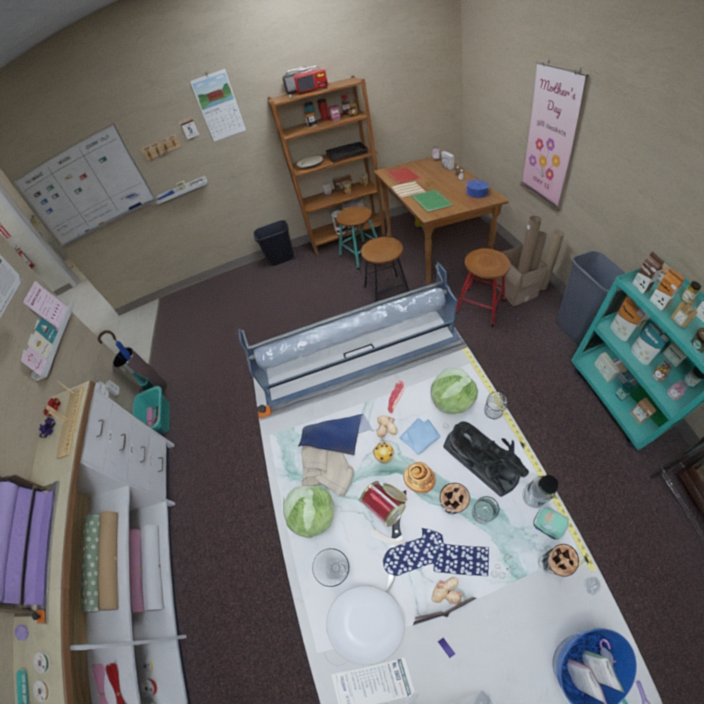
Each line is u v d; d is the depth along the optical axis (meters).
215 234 3.166
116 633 1.139
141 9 1.555
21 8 0.797
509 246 3.037
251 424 2.303
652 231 1.544
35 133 1.846
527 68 1.877
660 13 0.877
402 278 2.728
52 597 0.895
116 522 1.461
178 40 1.819
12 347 1.371
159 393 2.380
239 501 1.968
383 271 3.071
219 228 3.133
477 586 0.818
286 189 3.058
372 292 2.920
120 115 2.059
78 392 1.517
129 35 1.658
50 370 1.625
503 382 2.185
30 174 2.038
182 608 1.584
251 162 2.753
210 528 1.879
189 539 1.846
